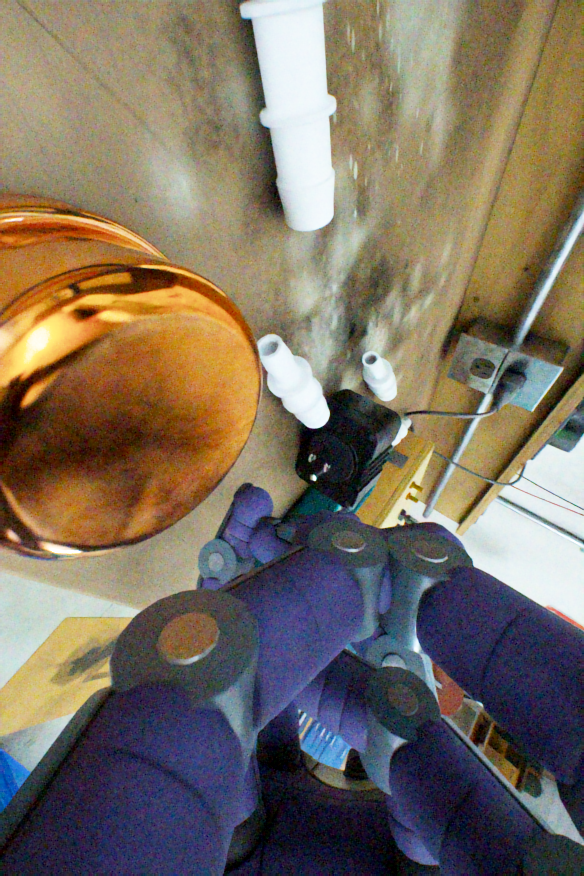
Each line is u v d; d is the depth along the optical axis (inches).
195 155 3.98
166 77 3.41
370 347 10.89
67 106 2.95
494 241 15.42
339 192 6.29
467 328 19.25
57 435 2.18
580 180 12.34
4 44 2.54
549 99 11.48
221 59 3.73
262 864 4.64
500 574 50.89
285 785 5.81
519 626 2.27
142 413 2.64
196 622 2.05
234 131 4.21
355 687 3.59
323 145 4.28
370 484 9.97
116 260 2.20
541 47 10.68
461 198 11.23
